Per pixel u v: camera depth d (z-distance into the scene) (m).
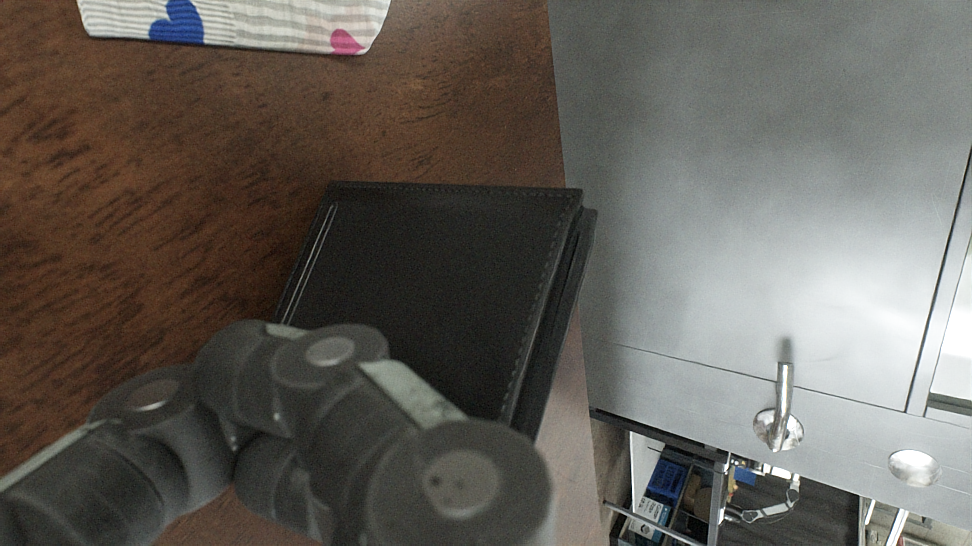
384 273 0.168
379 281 0.168
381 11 0.210
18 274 0.136
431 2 0.251
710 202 0.623
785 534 3.016
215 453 0.102
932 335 0.514
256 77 0.183
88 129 0.144
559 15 0.692
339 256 0.185
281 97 0.192
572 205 0.139
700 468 4.050
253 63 0.181
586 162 0.717
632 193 0.684
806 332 0.589
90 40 0.141
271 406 0.085
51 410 0.147
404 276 0.162
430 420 0.068
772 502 3.205
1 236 0.132
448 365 0.139
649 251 0.688
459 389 0.134
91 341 0.152
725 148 0.598
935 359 0.516
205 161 0.172
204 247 0.176
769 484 3.330
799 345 0.597
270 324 0.102
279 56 0.189
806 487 3.254
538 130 0.359
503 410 0.124
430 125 0.264
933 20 0.463
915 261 0.511
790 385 0.561
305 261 0.196
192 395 0.099
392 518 0.052
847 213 0.537
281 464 0.103
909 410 0.540
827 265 0.560
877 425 0.565
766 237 0.592
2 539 0.067
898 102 0.491
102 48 0.144
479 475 0.056
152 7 0.149
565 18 0.687
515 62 0.321
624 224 0.702
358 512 0.060
